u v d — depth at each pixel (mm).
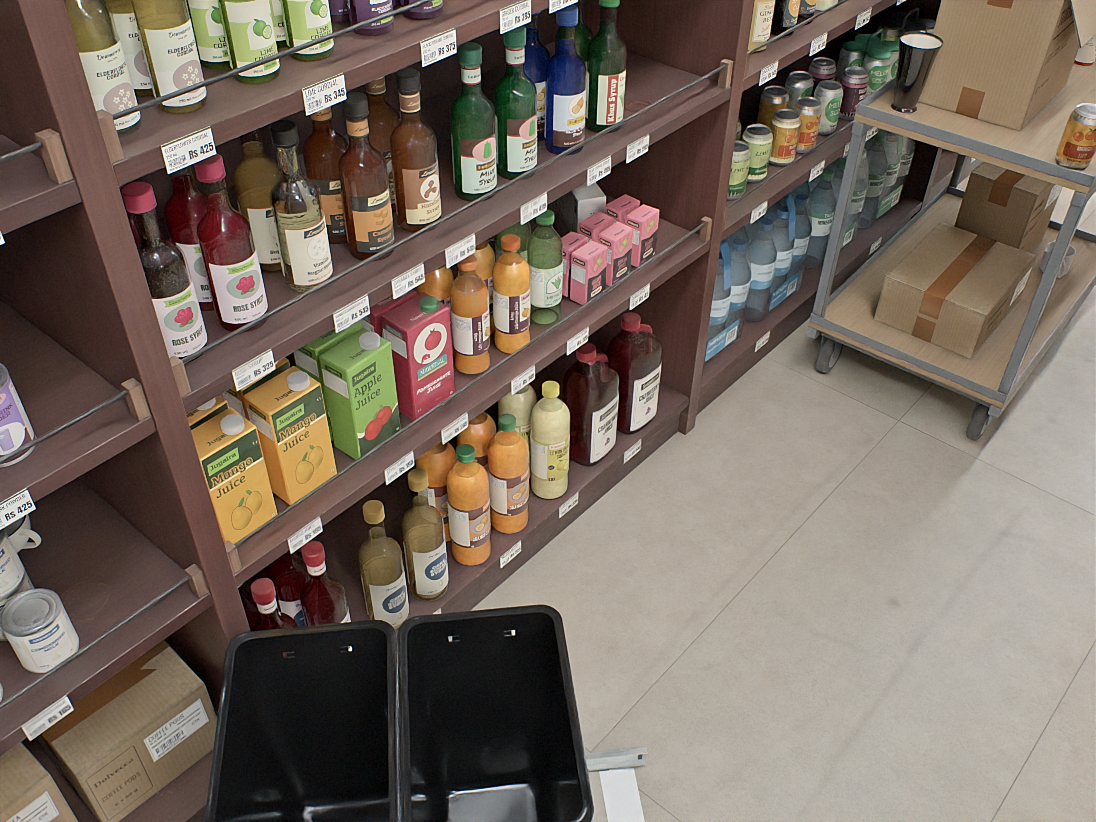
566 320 1860
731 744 1883
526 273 1751
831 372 2688
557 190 1644
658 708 1938
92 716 1588
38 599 1331
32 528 1528
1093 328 2841
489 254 1782
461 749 1699
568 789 1408
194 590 1429
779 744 1884
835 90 2417
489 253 1782
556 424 2036
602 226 1980
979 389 2354
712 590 2149
